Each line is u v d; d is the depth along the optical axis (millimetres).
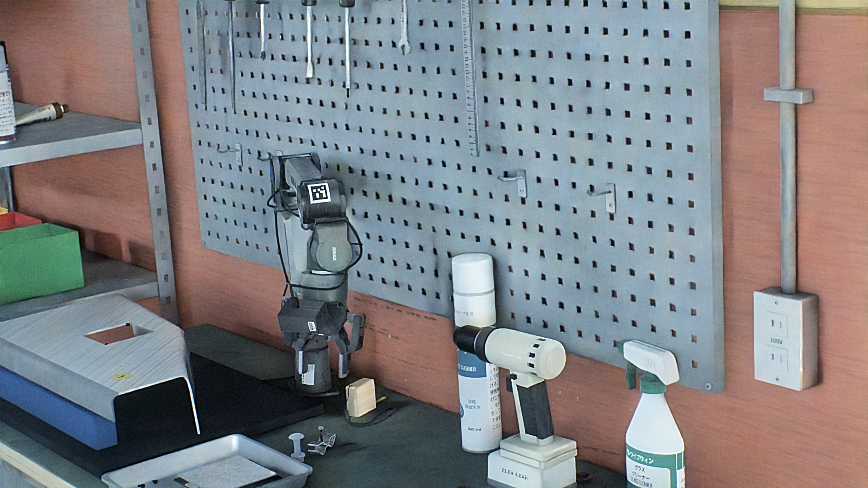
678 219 2029
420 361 2632
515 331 2185
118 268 3405
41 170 3782
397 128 2496
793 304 1896
